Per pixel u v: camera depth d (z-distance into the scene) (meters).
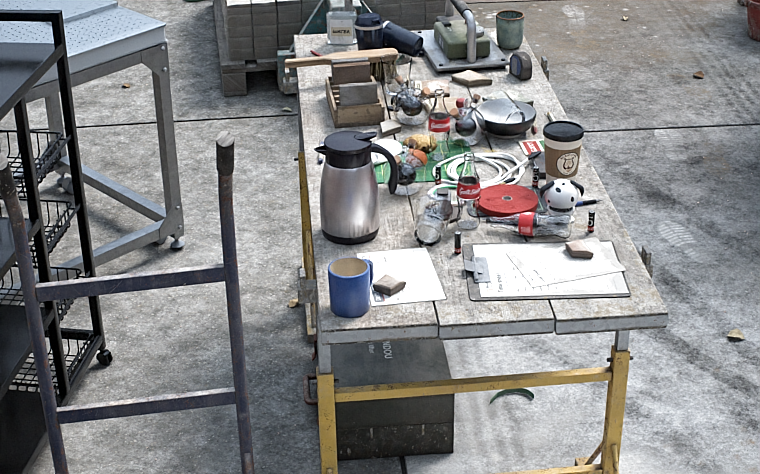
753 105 5.387
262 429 3.567
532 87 3.585
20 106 3.137
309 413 3.626
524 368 3.789
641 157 4.976
